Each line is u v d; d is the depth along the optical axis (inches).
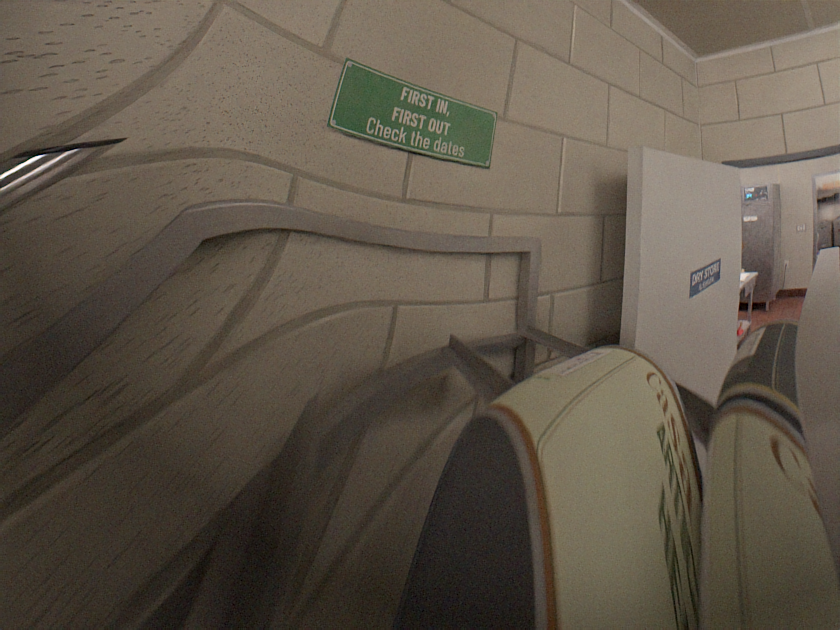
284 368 12.07
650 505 6.92
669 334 26.81
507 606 5.75
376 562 13.74
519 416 6.89
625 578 6.17
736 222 49.77
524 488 5.97
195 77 12.04
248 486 10.97
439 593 6.53
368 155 19.42
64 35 10.57
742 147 58.76
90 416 10.16
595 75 42.66
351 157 18.42
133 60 11.07
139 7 11.45
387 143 20.42
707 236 39.57
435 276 19.44
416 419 14.83
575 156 35.44
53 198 10.00
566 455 6.50
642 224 29.10
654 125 50.94
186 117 11.56
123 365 10.34
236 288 11.51
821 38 58.25
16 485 9.82
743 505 6.49
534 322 22.11
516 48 33.45
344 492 13.06
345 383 13.19
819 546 6.29
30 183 9.11
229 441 11.35
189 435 10.94
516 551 5.85
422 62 24.93
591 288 30.66
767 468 6.88
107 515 10.39
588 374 8.77
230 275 11.47
